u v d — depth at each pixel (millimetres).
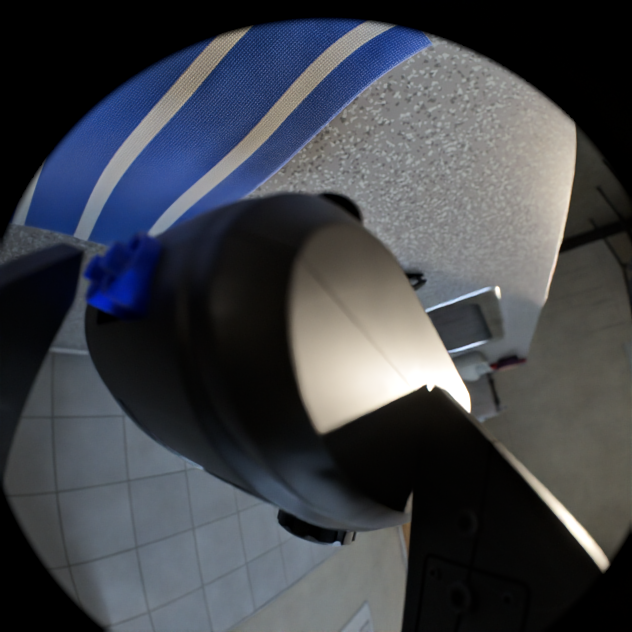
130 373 53
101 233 215
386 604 914
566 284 2162
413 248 330
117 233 220
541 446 2174
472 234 320
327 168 205
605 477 1903
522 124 182
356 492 55
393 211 264
